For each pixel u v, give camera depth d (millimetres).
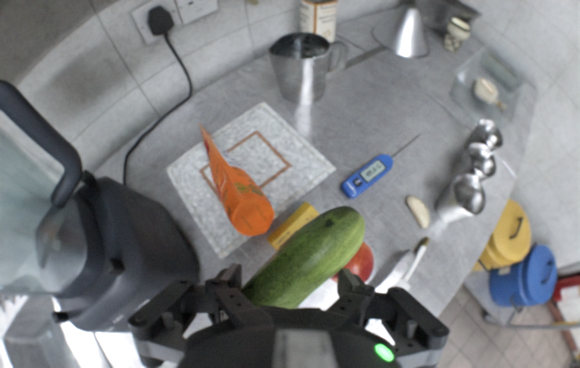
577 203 571
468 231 363
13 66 146
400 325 97
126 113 430
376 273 342
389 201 394
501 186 400
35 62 185
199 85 533
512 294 698
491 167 351
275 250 362
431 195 397
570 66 373
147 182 417
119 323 200
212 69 523
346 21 691
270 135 452
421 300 317
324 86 474
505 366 773
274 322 90
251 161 427
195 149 442
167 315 79
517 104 525
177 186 407
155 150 450
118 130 441
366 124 467
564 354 617
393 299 111
